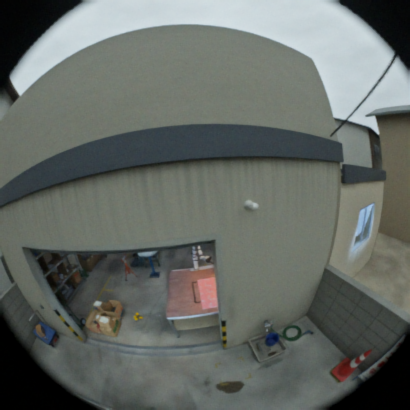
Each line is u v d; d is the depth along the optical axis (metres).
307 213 1.334
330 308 1.323
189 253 5.044
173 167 1.010
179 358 1.350
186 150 0.961
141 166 0.961
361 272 2.172
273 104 1.077
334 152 1.259
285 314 1.629
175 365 1.200
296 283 1.509
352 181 1.424
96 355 0.918
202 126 0.954
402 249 1.662
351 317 0.872
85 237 0.933
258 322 1.517
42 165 0.681
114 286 3.061
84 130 0.798
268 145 1.074
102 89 0.758
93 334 1.369
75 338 0.998
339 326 1.007
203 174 1.061
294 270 1.443
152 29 0.676
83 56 0.555
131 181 0.962
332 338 1.017
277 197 1.219
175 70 0.866
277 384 0.656
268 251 1.296
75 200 0.872
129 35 0.637
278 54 0.984
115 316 1.913
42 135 0.651
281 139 1.090
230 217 1.156
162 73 0.850
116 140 0.844
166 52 0.802
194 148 0.970
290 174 1.214
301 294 1.604
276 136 1.076
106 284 3.077
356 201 1.595
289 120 1.132
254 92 1.026
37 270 0.875
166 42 0.768
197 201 1.084
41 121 0.604
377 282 1.516
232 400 0.531
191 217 1.094
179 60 0.848
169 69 0.853
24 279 0.671
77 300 2.119
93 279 3.166
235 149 1.027
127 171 0.944
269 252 1.301
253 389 0.679
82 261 3.386
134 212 1.001
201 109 0.975
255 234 1.231
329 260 1.620
